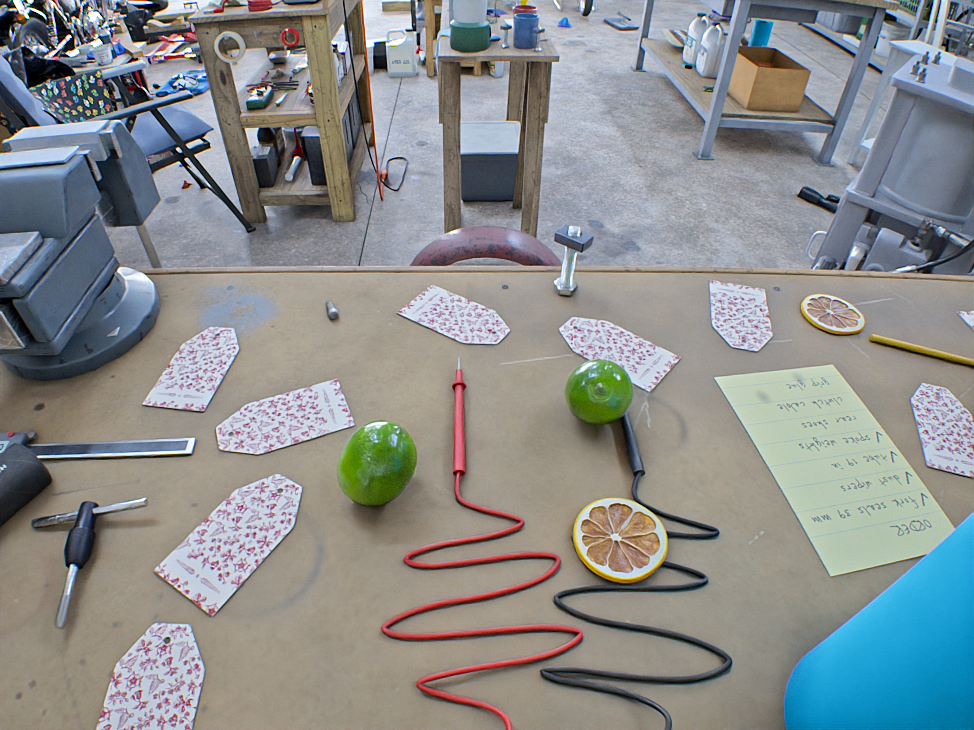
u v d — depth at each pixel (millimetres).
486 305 599
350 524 418
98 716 321
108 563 394
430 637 357
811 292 613
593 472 449
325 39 1936
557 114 3319
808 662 317
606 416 441
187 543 405
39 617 363
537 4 5479
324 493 437
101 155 534
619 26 4867
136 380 525
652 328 571
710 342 555
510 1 2177
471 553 401
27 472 415
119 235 2423
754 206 2552
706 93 2984
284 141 2685
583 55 4194
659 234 2372
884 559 387
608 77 3822
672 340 558
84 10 3988
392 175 2767
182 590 380
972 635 187
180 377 524
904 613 232
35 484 423
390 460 391
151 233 2426
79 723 317
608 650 352
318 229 2419
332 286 625
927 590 221
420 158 2899
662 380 519
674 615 367
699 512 422
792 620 361
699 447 465
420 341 560
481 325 574
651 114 3336
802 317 583
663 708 315
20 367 517
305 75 2463
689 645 353
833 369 526
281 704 330
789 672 337
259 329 574
